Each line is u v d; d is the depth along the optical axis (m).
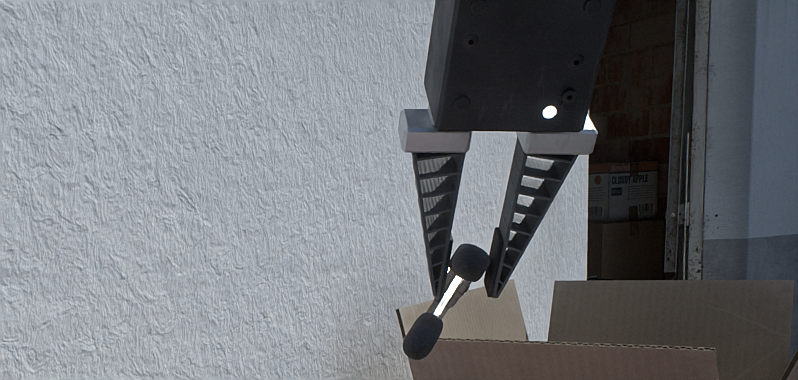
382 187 0.996
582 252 1.671
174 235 0.709
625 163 4.196
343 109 0.917
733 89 3.637
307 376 0.886
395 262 1.033
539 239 1.459
